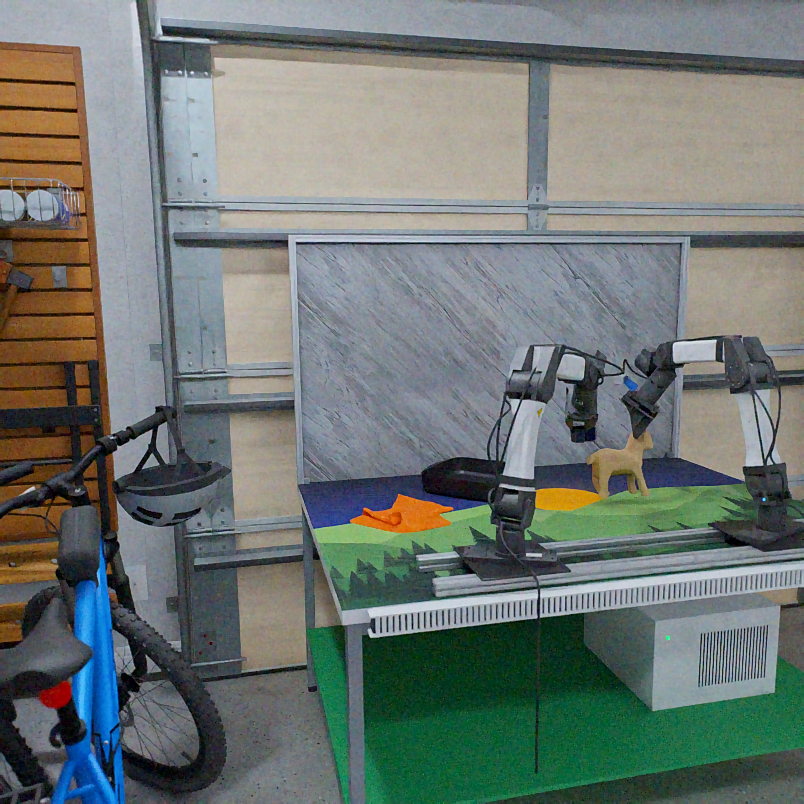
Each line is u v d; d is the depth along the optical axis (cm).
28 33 216.4
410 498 216.9
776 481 170.5
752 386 170.4
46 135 221.0
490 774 167.5
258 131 230.0
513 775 167.1
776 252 279.2
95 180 226.2
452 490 216.7
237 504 246.0
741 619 193.8
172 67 220.6
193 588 245.7
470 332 242.5
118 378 236.4
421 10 241.0
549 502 211.8
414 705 195.6
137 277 232.8
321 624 259.3
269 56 227.5
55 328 228.1
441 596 147.2
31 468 162.1
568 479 237.2
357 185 239.5
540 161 251.4
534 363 162.8
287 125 231.7
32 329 226.7
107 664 146.1
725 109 265.5
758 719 187.8
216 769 179.3
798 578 161.7
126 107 224.8
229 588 248.6
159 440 241.8
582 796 193.1
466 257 238.4
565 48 241.5
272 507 249.0
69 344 229.7
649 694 192.4
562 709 192.9
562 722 187.2
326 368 233.3
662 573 158.3
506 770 168.9
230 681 252.0
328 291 229.8
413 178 243.3
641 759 172.3
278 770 204.9
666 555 160.5
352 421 237.9
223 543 245.7
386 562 166.5
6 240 221.1
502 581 149.8
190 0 224.9
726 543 176.4
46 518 163.9
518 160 250.7
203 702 169.2
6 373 226.8
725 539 177.0
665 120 260.8
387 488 229.0
